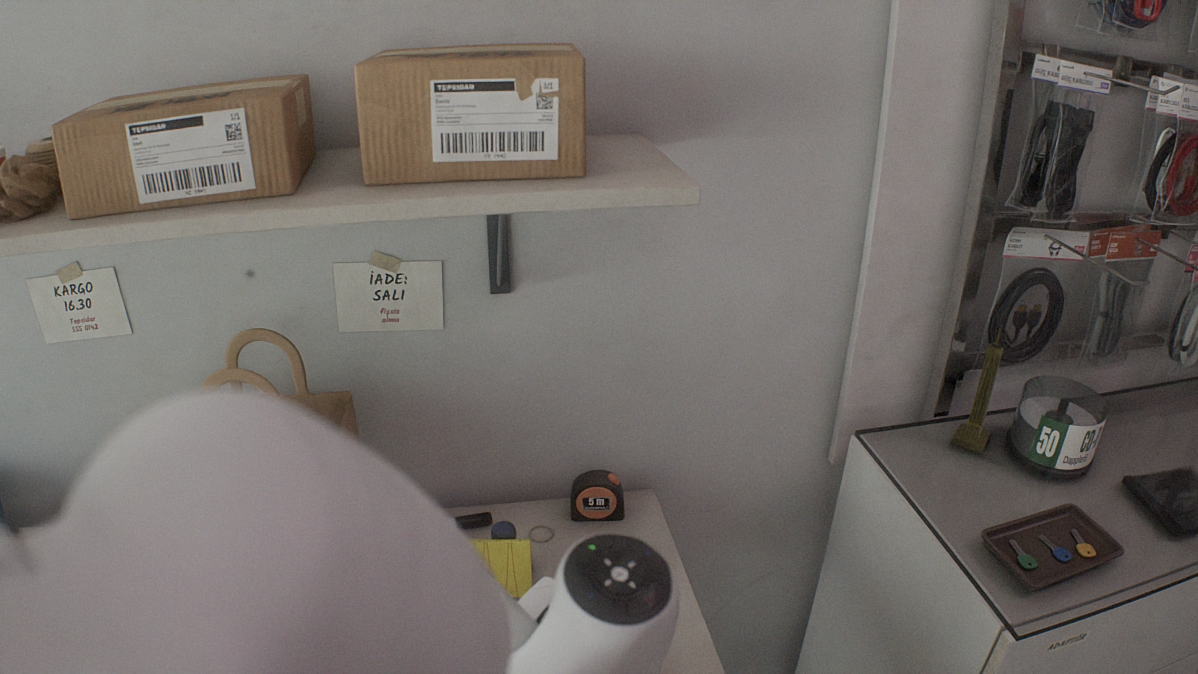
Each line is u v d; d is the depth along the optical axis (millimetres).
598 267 922
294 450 172
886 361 1047
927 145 911
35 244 551
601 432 1029
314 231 834
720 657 1299
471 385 959
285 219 593
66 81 696
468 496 1034
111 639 124
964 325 1011
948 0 831
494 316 924
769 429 1083
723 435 1071
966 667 767
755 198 922
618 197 642
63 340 819
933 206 952
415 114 624
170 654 131
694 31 818
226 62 732
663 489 1094
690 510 1122
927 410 1089
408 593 189
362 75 604
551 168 661
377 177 644
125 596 138
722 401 1045
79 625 122
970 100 895
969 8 839
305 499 164
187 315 843
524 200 628
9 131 701
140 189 585
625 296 946
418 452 988
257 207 595
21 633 107
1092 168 976
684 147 876
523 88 628
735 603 1238
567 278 921
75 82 699
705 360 1010
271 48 736
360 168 709
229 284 839
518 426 999
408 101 618
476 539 866
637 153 762
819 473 1142
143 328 838
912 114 889
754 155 897
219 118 580
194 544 148
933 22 840
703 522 1138
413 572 193
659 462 1070
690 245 933
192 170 591
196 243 809
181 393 884
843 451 1105
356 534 173
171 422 169
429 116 626
